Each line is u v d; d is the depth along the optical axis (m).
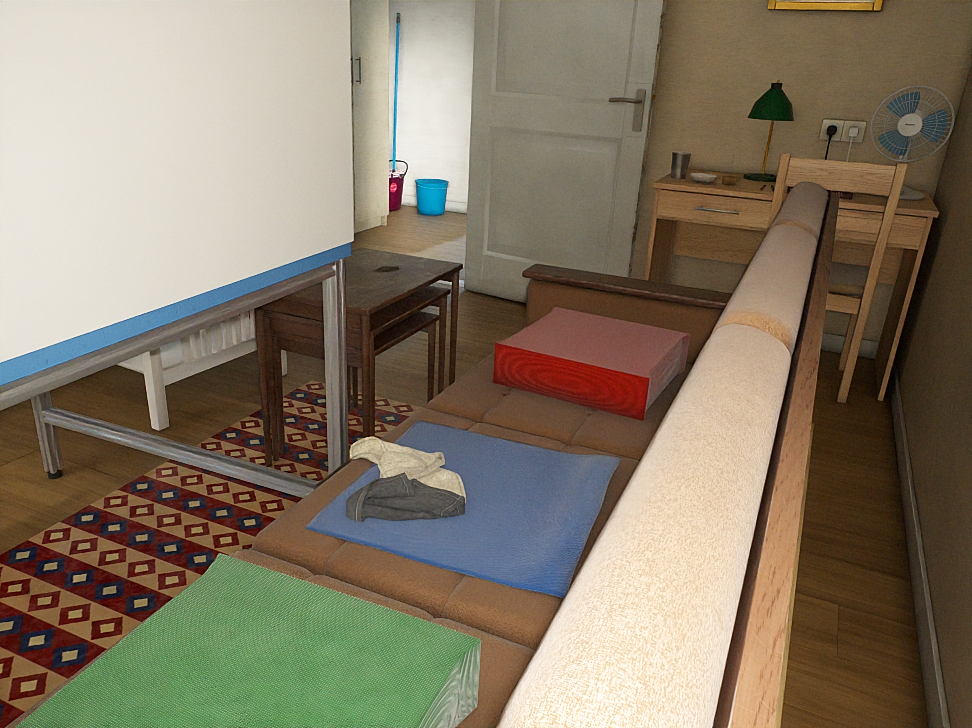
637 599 0.381
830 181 2.684
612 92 3.381
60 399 2.663
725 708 0.362
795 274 1.044
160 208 1.085
